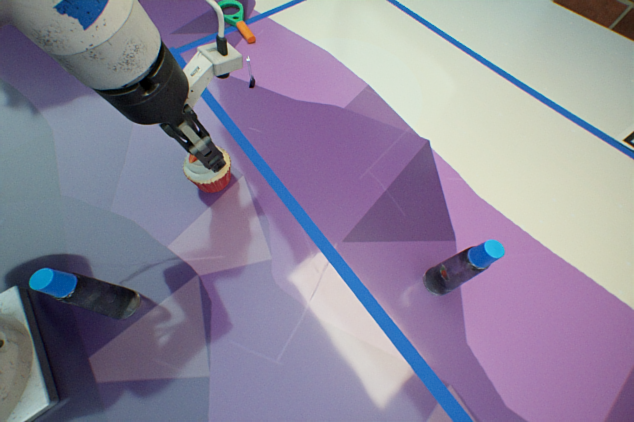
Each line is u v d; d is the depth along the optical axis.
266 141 0.496
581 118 0.532
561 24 0.662
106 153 0.479
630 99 0.555
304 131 0.508
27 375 0.319
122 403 0.323
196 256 0.401
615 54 0.615
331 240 0.416
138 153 0.480
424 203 0.446
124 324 0.360
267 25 0.647
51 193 0.443
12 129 0.497
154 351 0.347
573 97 0.557
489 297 0.383
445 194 0.454
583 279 0.397
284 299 0.377
